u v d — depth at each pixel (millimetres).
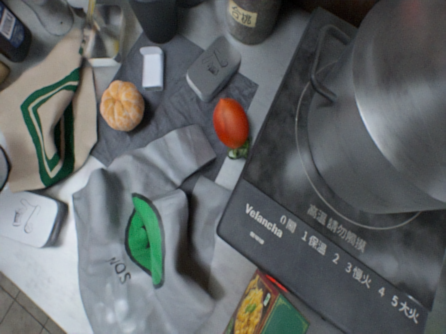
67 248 340
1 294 1090
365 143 204
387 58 199
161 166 363
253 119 386
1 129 379
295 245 287
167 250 265
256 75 404
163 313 319
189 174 338
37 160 359
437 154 181
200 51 414
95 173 310
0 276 1107
